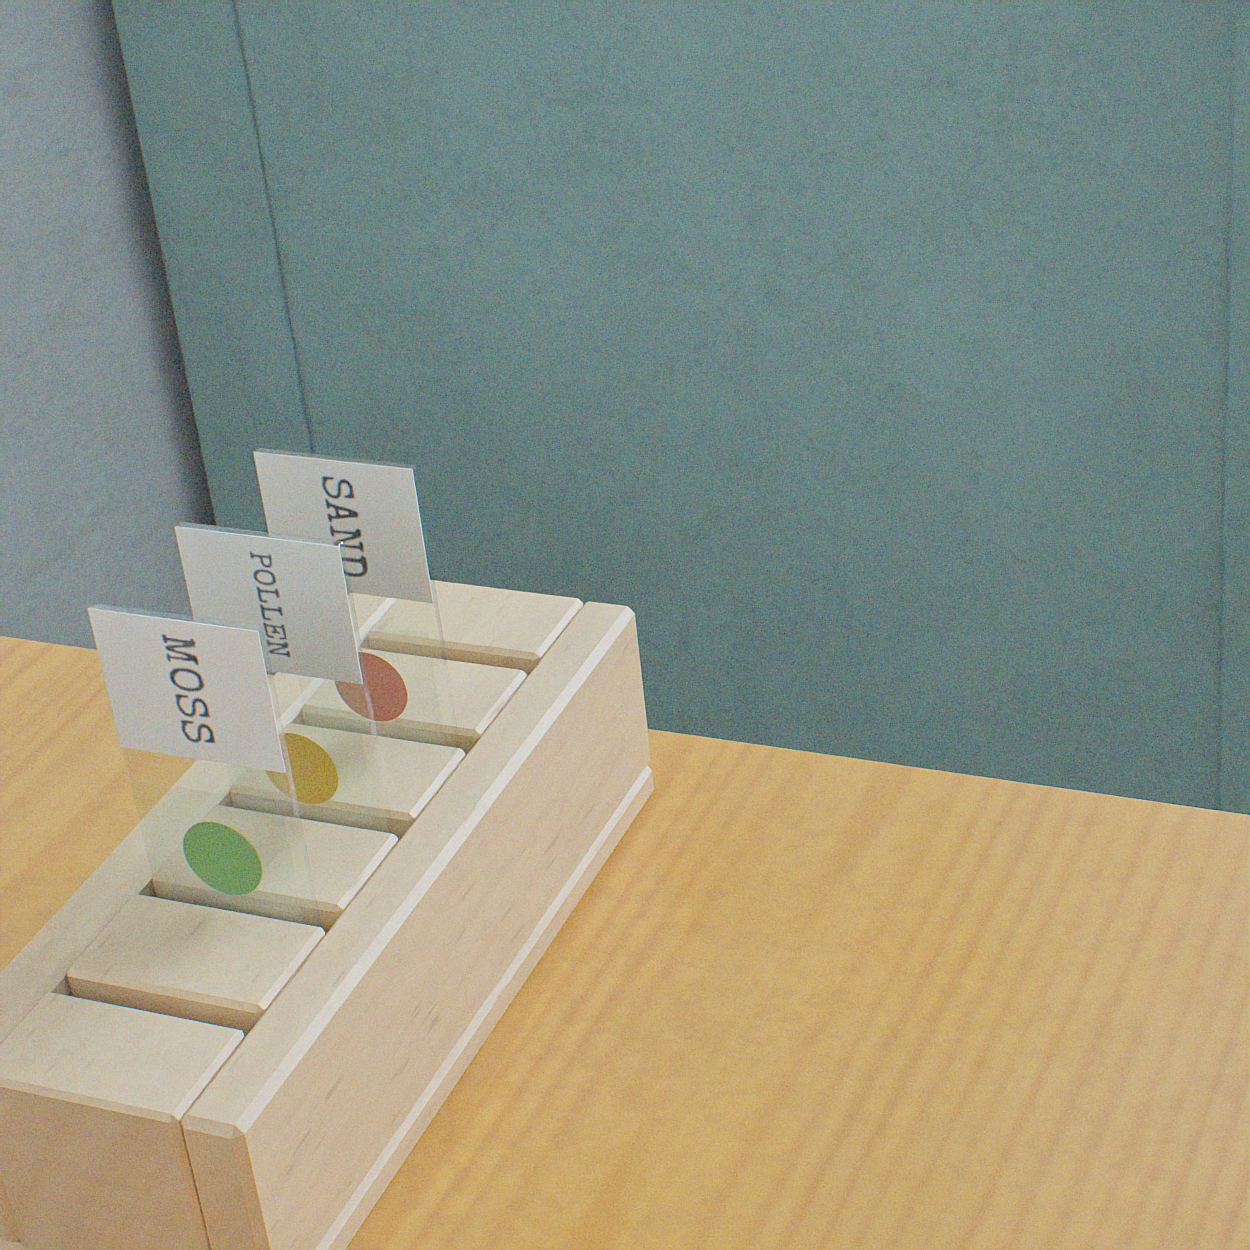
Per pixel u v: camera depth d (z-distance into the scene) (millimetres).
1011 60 1216
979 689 1400
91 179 1419
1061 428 1303
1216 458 1280
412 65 1334
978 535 1352
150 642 349
